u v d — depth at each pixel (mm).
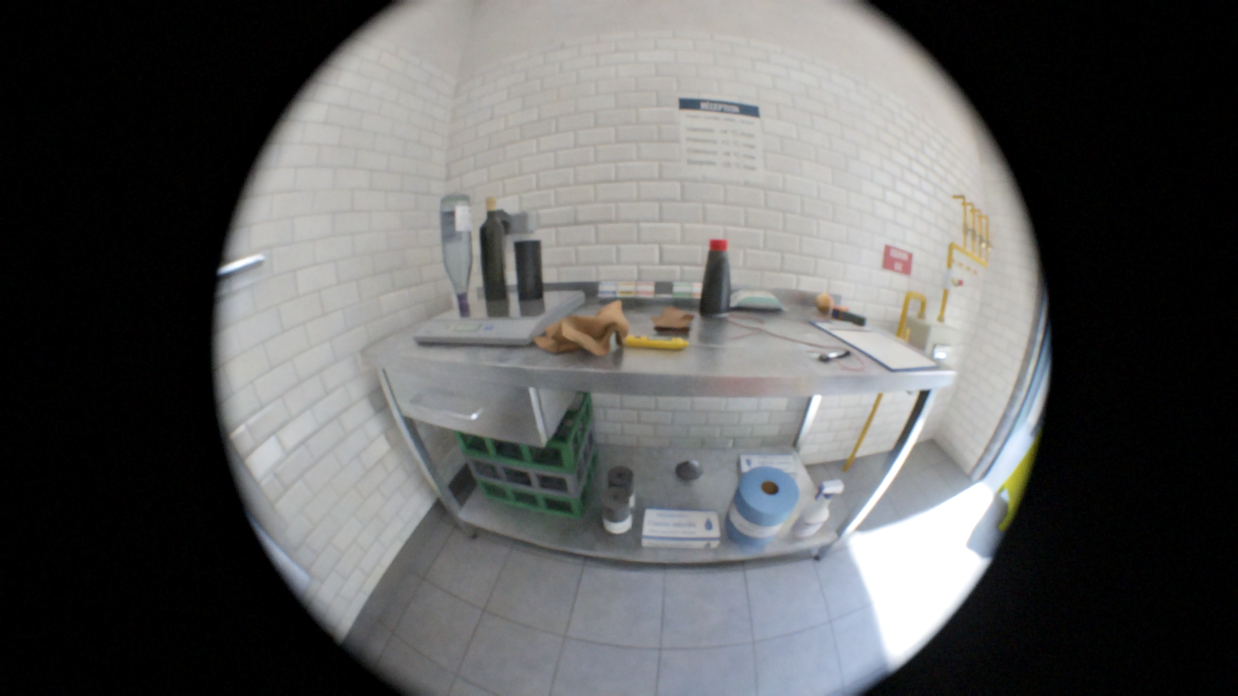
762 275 856
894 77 340
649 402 1092
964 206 440
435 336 488
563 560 761
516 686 261
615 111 694
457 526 817
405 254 715
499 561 711
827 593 488
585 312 717
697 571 714
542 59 601
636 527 742
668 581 685
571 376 386
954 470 680
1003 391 418
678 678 332
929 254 668
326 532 278
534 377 395
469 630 409
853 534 682
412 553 597
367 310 577
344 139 295
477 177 817
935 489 659
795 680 219
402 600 404
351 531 375
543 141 754
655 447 1126
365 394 569
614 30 531
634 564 759
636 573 723
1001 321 453
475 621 450
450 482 943
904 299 706
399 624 304
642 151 747
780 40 451
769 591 578
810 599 494
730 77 585
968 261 591
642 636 488
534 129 735
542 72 630
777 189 735
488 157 783
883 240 713
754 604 545
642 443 1178
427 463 619
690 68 591
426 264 834
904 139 494
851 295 824
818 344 468
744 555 602
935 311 751
